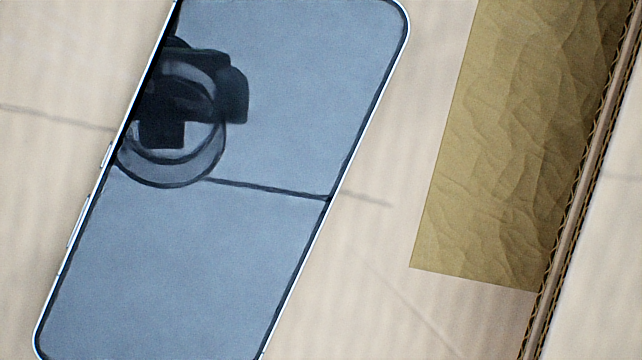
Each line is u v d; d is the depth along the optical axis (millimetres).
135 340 261
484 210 278
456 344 287
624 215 229
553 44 271
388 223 275
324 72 254
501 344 289
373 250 276
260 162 256
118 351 260
